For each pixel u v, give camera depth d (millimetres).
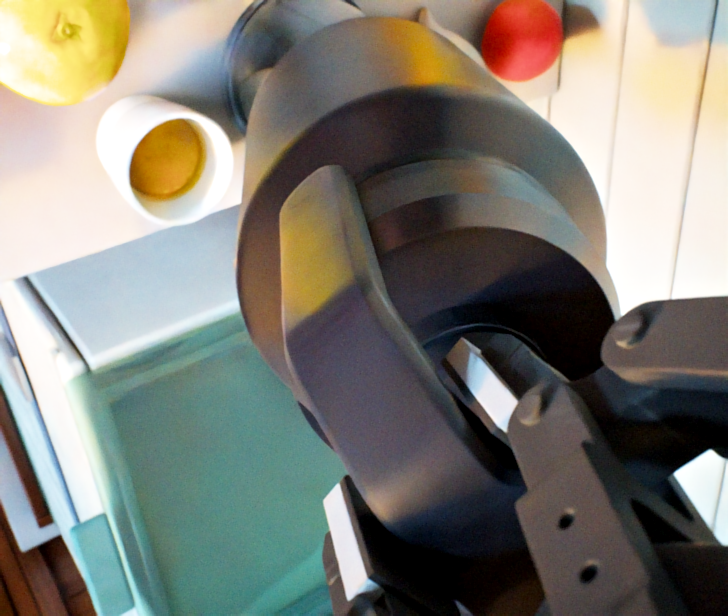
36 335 627
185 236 714
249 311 296
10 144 483
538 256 227
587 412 128
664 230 664
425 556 156
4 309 756
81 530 620
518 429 134
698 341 113
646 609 84
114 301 638
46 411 777
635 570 91
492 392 150
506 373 158
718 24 567
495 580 159
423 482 152
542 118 283
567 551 101
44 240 517
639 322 123
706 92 591
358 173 265
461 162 253
